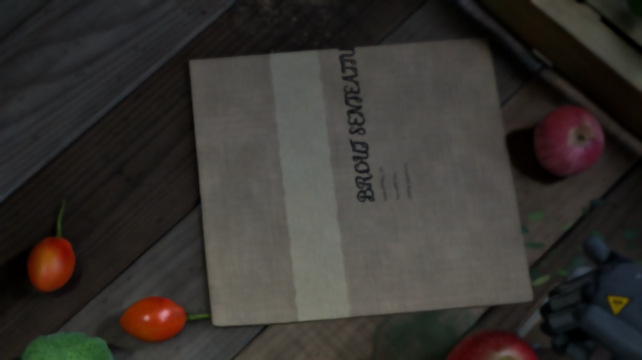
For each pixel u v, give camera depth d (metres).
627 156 1.125
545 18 1.093
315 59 1.150
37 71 1.149
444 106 1.136
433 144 1.124
